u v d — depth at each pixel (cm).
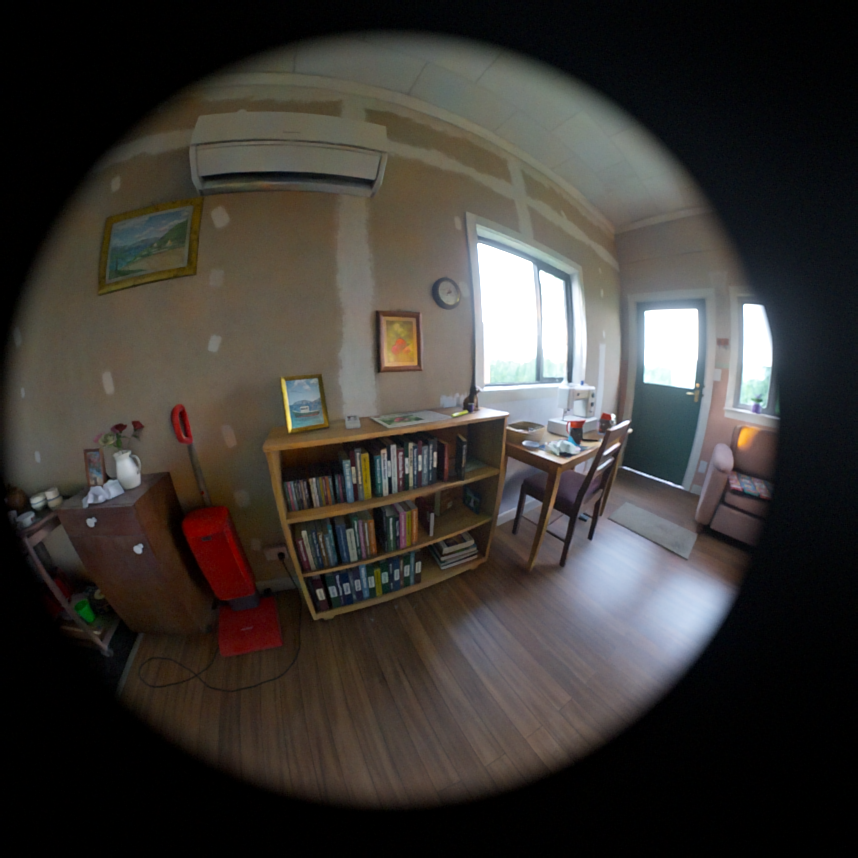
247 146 49.0
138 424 65.2
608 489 139.2
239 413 89.0
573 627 71.7
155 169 47.9
